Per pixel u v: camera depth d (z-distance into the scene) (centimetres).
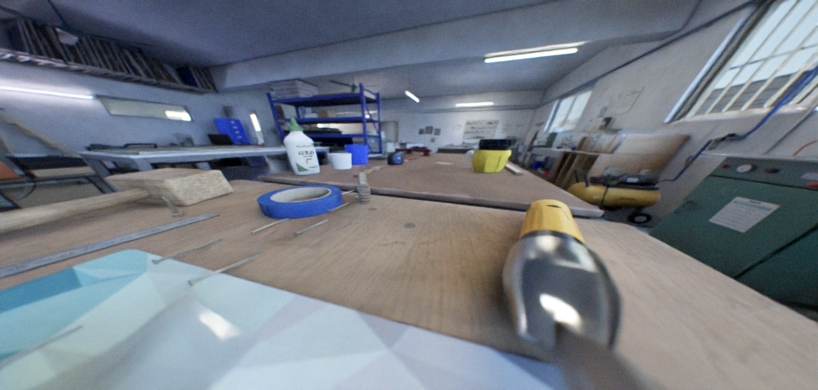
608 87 301.6
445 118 751.4
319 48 336.0
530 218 16.7
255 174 396.5
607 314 6.9
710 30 176.7
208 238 18.1
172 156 104.7
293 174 51.6
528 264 9.1
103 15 256.9
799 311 84.2
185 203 26.3
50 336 8.9
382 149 390.6
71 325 9.4
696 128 171.1
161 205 26.9
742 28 158.0
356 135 302.9
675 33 210.0
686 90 186.2
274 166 515.6
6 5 239.2
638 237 19.1
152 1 229.6
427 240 18.1
